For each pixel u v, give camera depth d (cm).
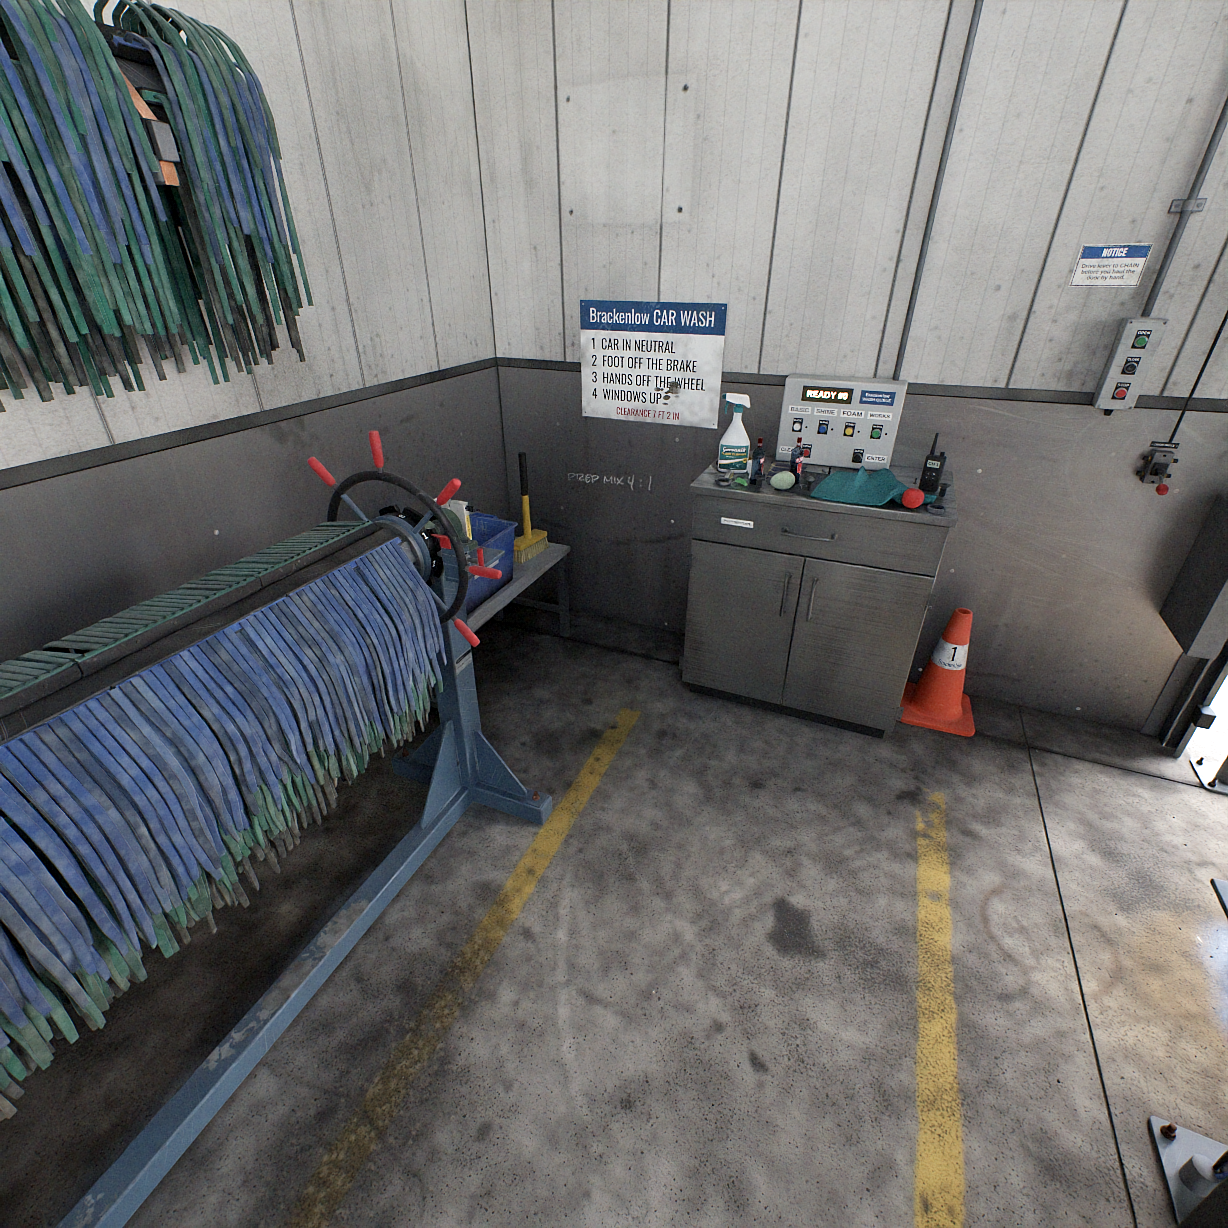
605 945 169.1
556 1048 147.5
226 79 123.8
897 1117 136.4
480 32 227.2
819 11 189.8
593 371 265.1
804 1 190.2
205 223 124.4
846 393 221.1
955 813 209.2
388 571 141.4
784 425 234.3
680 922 174.9
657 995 157.9
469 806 211.4
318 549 134.7
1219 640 196.0
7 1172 129.7
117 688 96.2
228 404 172.6
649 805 211.7
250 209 133.2
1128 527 216.6
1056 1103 139.1
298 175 179.0
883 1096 139.7
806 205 211.6
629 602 311.7
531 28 220.5
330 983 160.8
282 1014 149.3
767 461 240.8
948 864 191.8
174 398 159.6
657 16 205.3
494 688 268.9
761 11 194.9
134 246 116.3
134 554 158.0
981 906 179.7
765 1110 137.2
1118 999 158.2
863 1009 155.3
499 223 254.1
